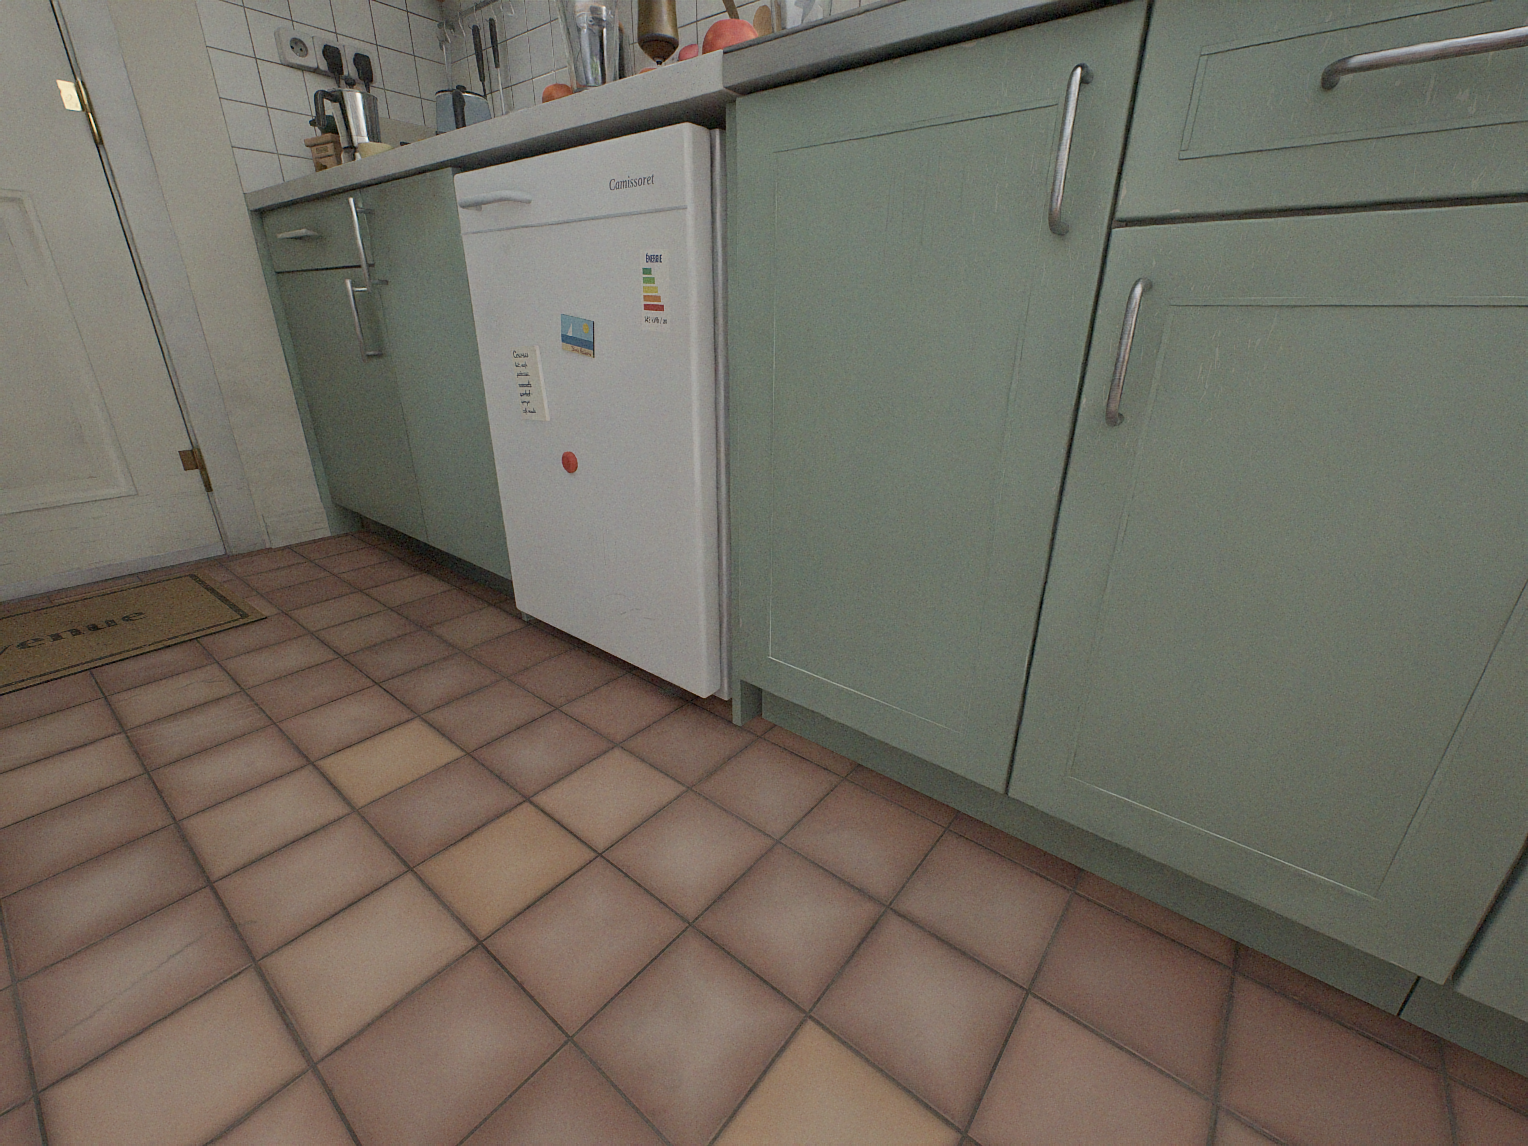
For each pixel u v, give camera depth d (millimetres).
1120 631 640
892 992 659
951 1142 540
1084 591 650
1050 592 672
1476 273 433
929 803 914
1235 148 488
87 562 1585
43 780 942
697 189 797
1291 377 506
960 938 717
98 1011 634
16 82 1334
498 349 1138
